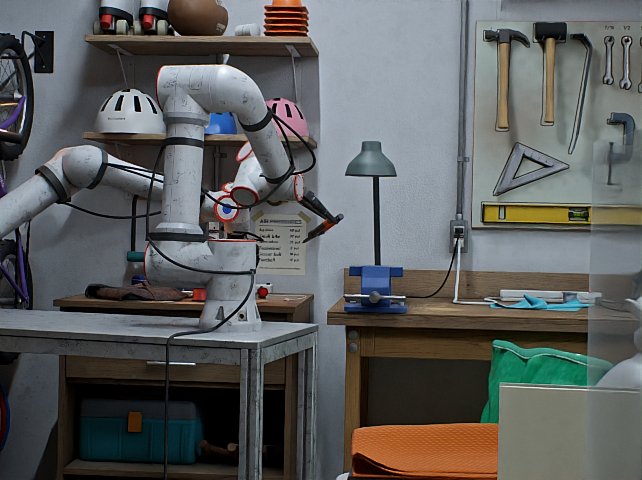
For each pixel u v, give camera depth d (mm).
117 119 3403
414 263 3640
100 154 3001
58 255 3741
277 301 3298
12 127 3747
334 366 3668
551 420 1159
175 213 2633
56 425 3751
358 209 3652
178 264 2553
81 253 3734
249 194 2971
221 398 3679
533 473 1163
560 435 1158
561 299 3481
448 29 3617
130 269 3721
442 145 3625
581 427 1154
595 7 3576
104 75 3717
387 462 1466
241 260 2576
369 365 3658
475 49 3594
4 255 3461
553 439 1159
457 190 3603
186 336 2449
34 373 3755
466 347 3007
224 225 3359
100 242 3728
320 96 3657
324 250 3664
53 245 3742
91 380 3228
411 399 3648
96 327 2603
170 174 2648
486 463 1481
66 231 3737
